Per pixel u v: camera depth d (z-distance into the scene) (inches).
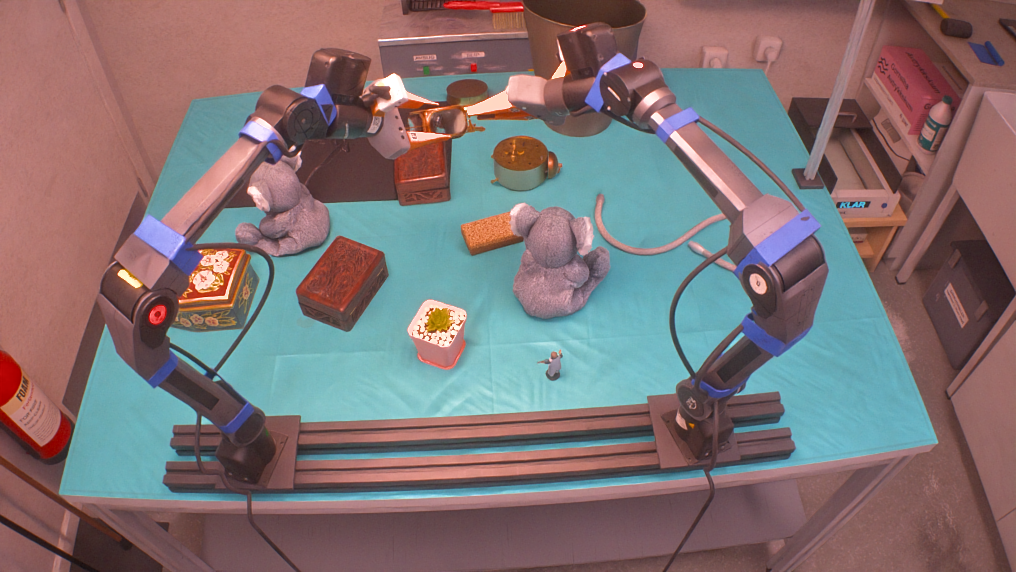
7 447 60.14
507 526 63.38
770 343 29.43
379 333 48.32
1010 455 64.54
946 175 79.63
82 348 77.41
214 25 82.68
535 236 45.54
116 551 69.22
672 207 55.87
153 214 56.50
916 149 83.11
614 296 50.14
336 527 63.23
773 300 27.38
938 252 91.87
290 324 48.87
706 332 48.00
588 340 47.75
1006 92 68.87
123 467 41.40
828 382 45.11
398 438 41.42
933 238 89.33
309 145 61.40
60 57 71.92
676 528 62.81
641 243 53.39
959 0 81.26
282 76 90.10
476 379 45.89
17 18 62.17
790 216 28.01
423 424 42.03
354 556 61.42
